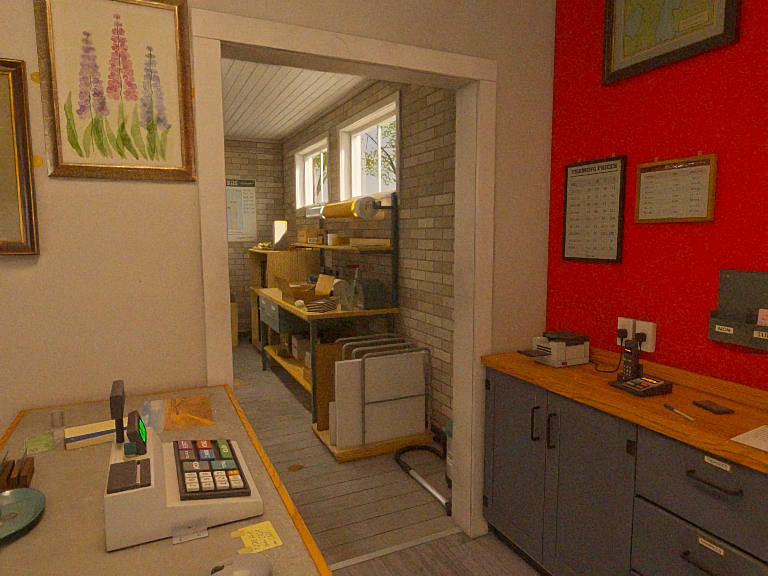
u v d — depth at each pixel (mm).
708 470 1406
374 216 4291
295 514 987
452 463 2541
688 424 1488
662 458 1532
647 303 1983
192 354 1798
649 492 1579
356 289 3929
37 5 1496
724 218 1703
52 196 1573
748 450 1310
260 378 5095
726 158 1687
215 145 1745
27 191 1524
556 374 2016
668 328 1908
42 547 888
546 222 2437
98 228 1635
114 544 871
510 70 2260
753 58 1598
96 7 1559
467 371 2370
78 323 1638
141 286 1706
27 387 1595
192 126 1711
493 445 2301
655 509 1563
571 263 2327
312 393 3735
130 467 944
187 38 1677
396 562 2244
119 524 872
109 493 865
